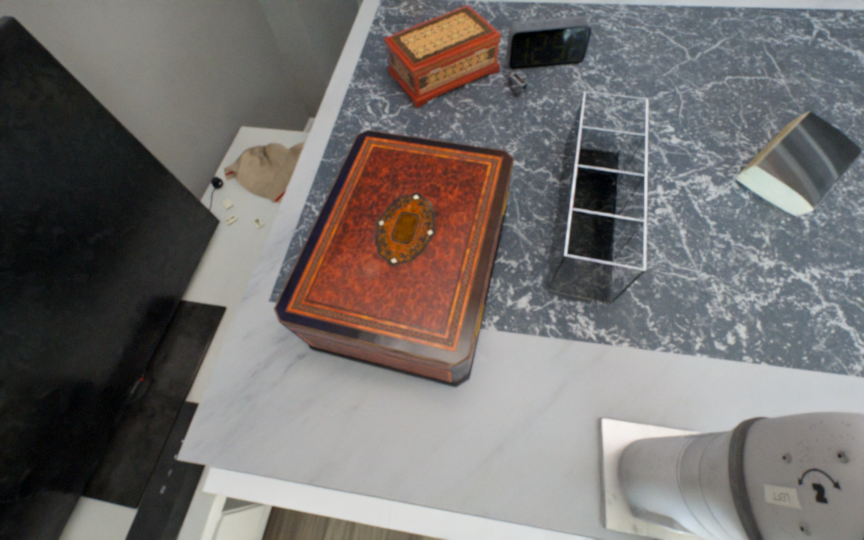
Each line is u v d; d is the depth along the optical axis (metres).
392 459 0.486
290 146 1.363
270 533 1.223
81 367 0.813
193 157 1.258
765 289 0.558
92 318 0.822
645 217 0.489
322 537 1.210
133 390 0.948
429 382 0.527
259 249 1.171
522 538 0.443
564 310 0.562
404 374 0.534
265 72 1.574
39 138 0.684
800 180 0.594
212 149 1.338
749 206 0.624
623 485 0.439
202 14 1.217
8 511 0.714
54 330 0.751
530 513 0.451
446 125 0.749
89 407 0.842
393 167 0.542
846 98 0.719
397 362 0.479
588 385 0.512
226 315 1.076
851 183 0.633
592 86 0.775
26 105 0.659
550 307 0.565
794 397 0.491
